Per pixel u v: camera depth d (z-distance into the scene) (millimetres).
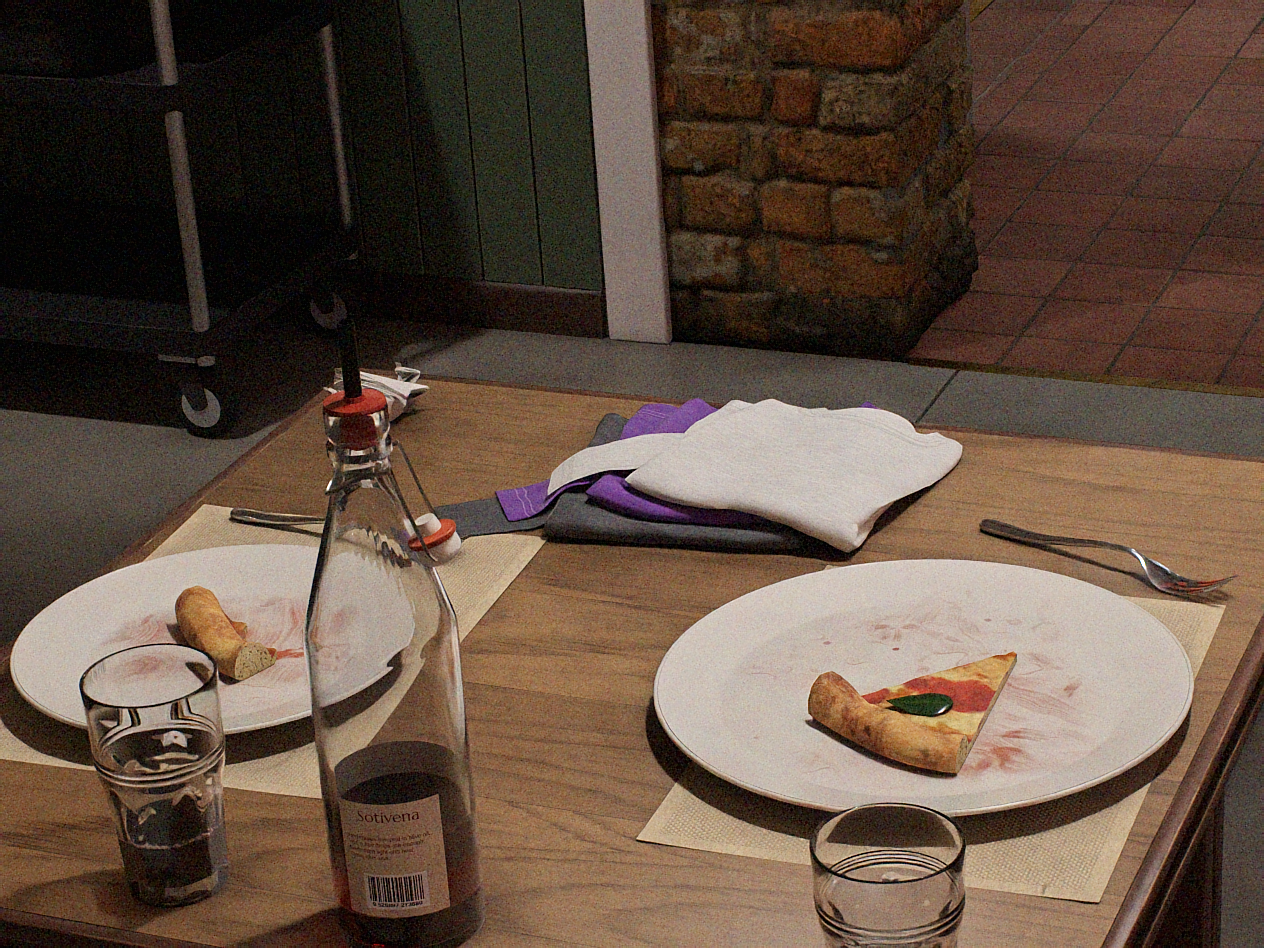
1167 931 2238
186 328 4268
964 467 2214
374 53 4499
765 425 2244
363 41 4498
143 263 4526
